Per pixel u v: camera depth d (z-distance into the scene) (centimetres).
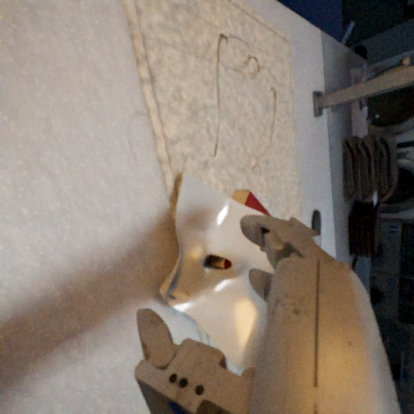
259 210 29.0
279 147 38.3
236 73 28.3
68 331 15.6
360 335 6.1
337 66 66.1
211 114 25.1
